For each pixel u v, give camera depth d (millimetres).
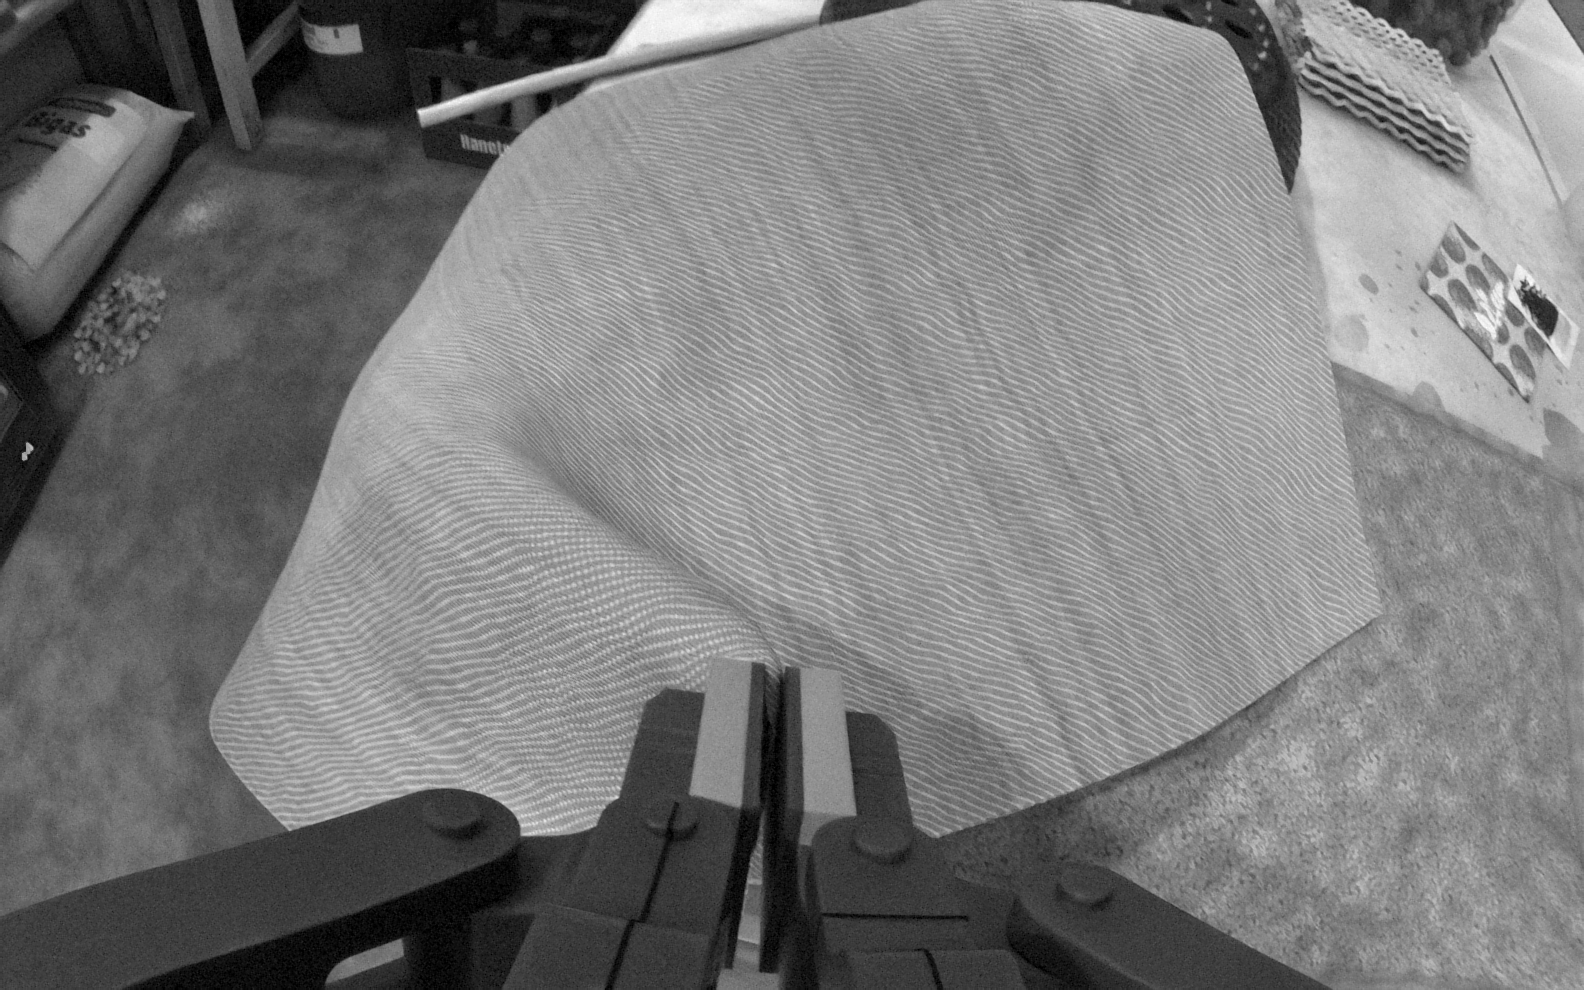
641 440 209
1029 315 219
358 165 1545
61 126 1261
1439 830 189
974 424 216
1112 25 198
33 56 1324
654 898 75
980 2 207
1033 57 205
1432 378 270
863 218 227
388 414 183
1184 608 198
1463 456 249
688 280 223
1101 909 80
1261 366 219
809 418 220
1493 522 238
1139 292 217
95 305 1351
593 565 149
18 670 1027
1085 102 206
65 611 1086
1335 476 222
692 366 218
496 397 189
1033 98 209
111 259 1413
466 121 1468
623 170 237
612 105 250
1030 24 203
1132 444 212
